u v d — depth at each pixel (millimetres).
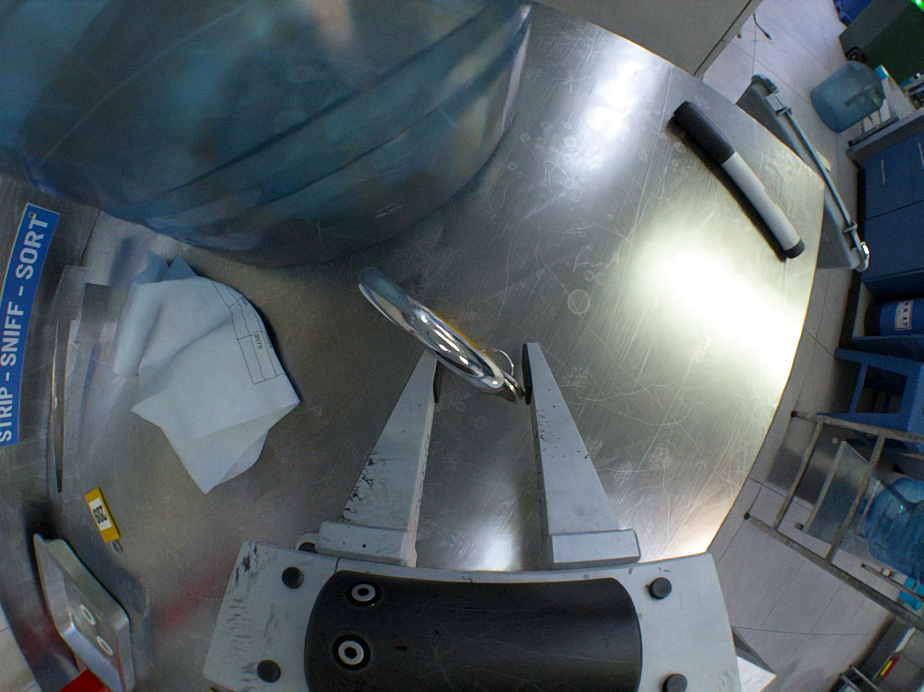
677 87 205
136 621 217
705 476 202
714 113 204
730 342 202
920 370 557
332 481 210
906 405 587
